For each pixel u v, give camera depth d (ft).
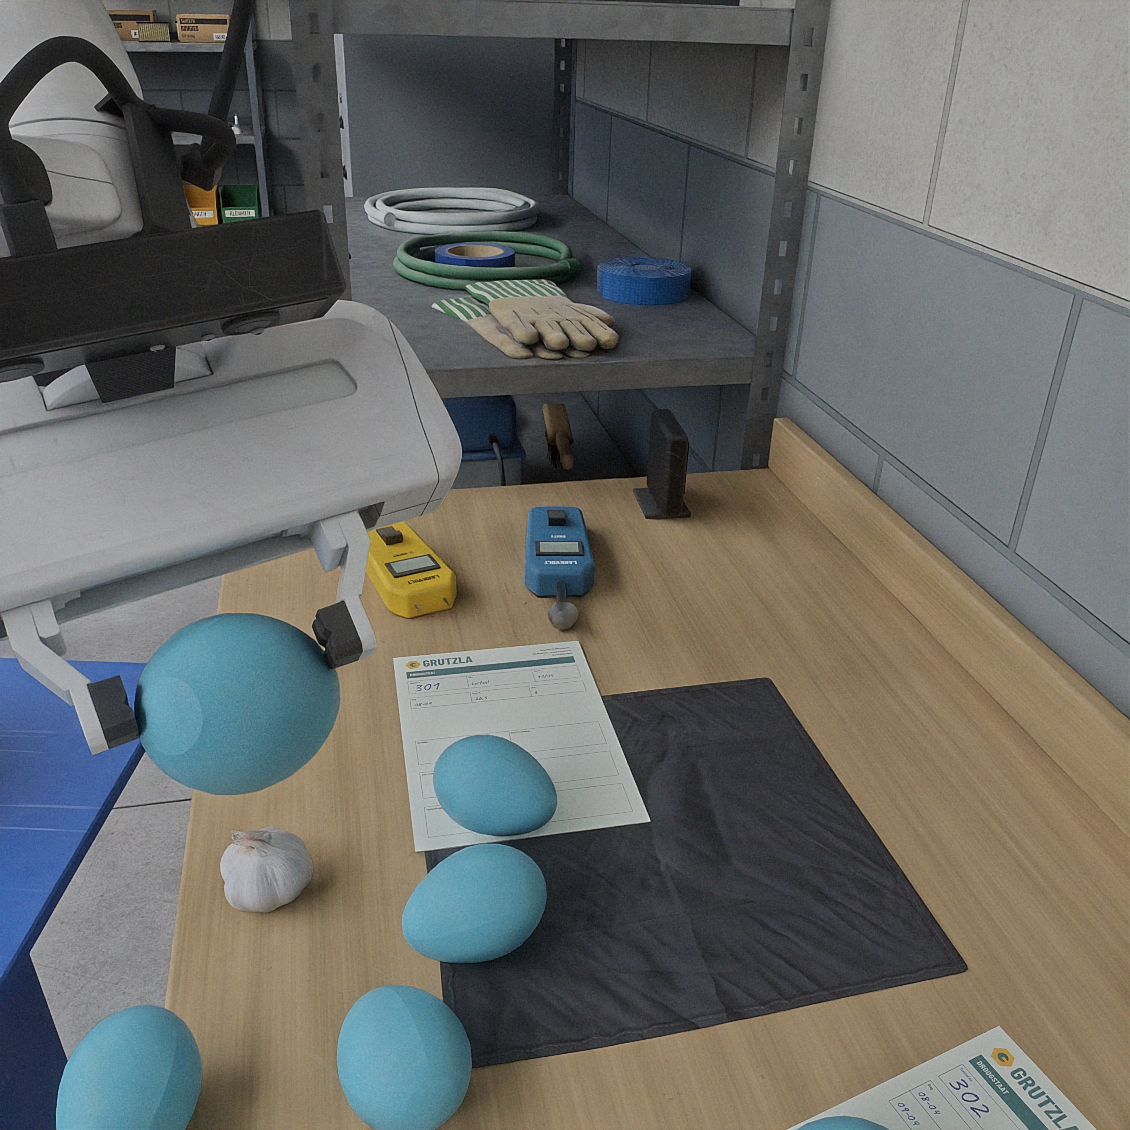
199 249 0.937
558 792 2.167
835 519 3.259
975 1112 1.554
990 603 2.543
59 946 5.320
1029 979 1.780
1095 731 2.164
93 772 2.250
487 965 1.776
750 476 3.678
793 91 3.215
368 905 1.890
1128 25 1.973
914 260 2.794
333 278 0.993
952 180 2.590
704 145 4.239
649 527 3.295
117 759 2.291
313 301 0.994
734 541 3.226
